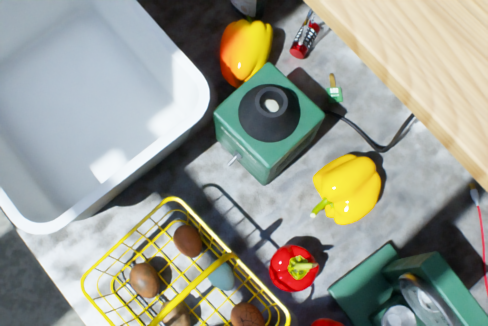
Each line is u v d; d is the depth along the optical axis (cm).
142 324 74.2
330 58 86.1
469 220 79.8
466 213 80.0
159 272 76.3
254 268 77.1
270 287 76.5
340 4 38.9
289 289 71.3
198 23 87.1
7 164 72.2
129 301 75.1
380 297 74.3
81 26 86.0
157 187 79.8
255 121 67.1
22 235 77.4
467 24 38.8
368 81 85.2
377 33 38.4
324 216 79.3
